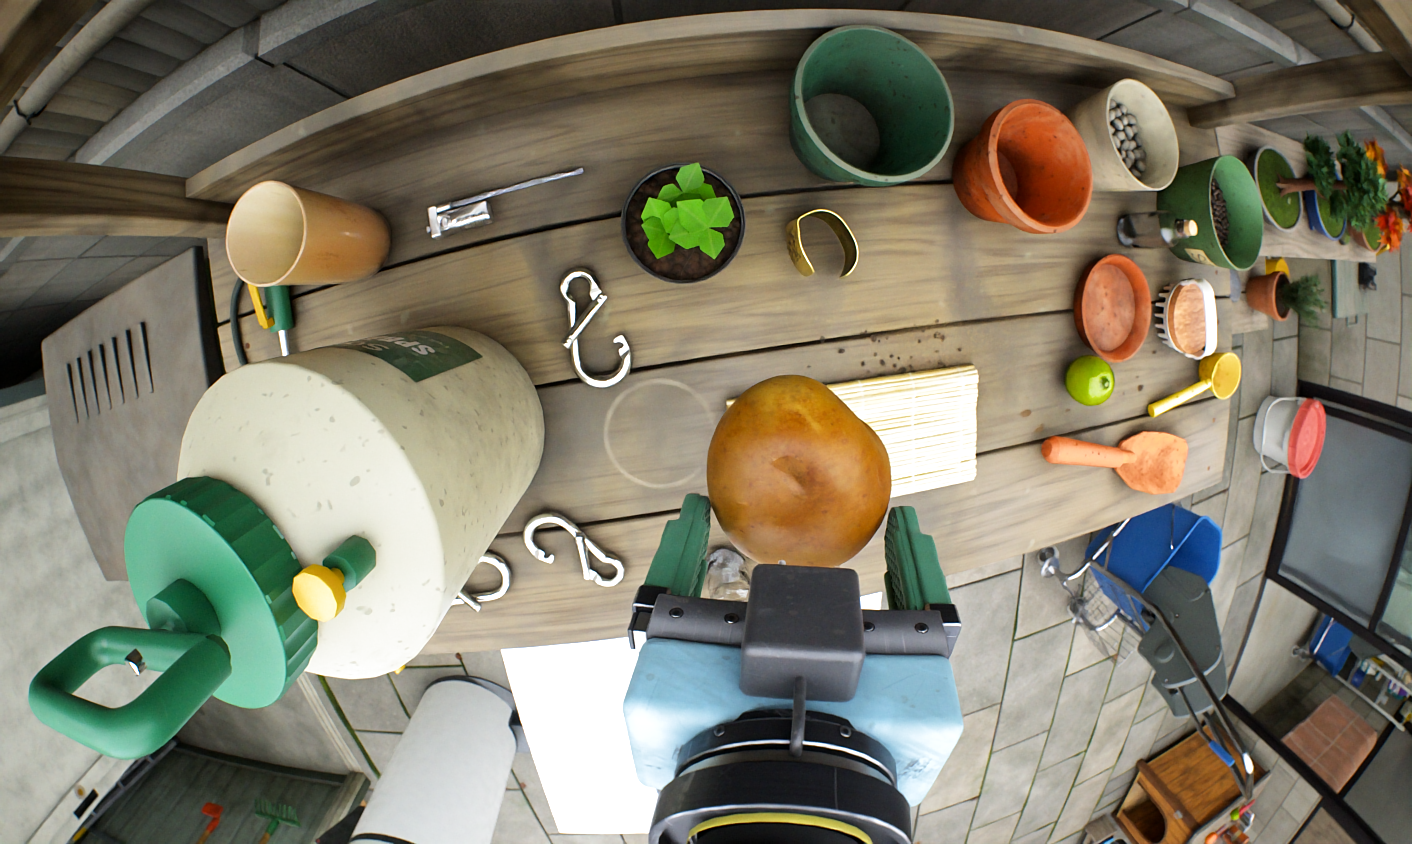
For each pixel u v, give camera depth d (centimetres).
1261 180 45.0
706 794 10.7
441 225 41.9
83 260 62.6
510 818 168.5
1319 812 89.2
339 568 18.6
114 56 25.4
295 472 19.4
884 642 15.3
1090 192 36.2
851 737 11.9
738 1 57.8
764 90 42.4
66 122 28.4
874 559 53.1
